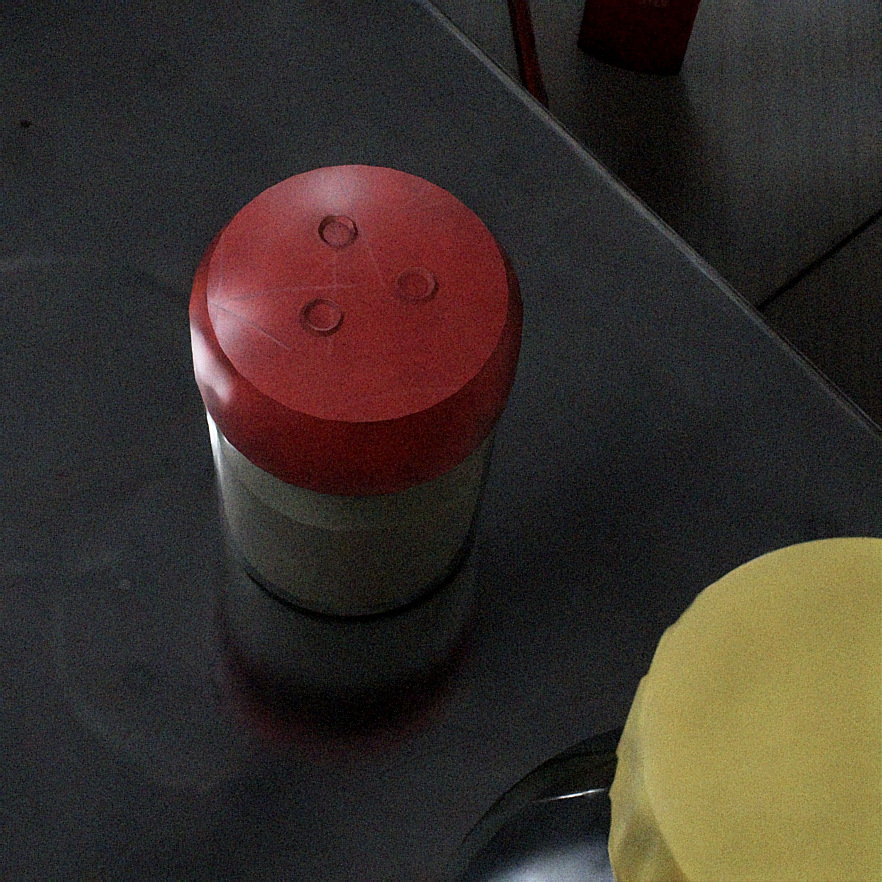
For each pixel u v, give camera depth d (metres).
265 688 0.373
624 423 0.398
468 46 0.433
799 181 1.328
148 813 0.363
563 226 0.416
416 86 0.428
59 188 0.415
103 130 0.421
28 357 0.399
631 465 0.394
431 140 0.423
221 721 0.370
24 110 0.422
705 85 1.355
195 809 0.363
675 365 0.404
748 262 1.301
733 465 0.395
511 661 0.377
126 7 0.433
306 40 0.432
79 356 0.399
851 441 0.399
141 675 0.373
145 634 0.376
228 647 0.376
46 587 0.379
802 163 1.334
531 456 0.394
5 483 0.388
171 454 0.391
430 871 0.361
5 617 0.377
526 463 0.394
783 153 1.336
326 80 0.428
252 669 0.374
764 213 1.317
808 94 1.356
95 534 0.384
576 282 0.411
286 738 0.369
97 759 0.366
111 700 0.371
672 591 0.384
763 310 1.287
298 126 0.423
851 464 0.397
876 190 1.327
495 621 0.380
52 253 0.408
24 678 0.372
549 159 0.422
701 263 0.414
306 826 0.363
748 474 0.395
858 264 1.304
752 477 0.395
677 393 0.401
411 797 0.366
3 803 0.363
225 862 0.360
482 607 0.381
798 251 1.306
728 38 1.372
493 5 1.375
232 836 0.362
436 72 0.430
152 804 0.363
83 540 0.383
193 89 0.426
